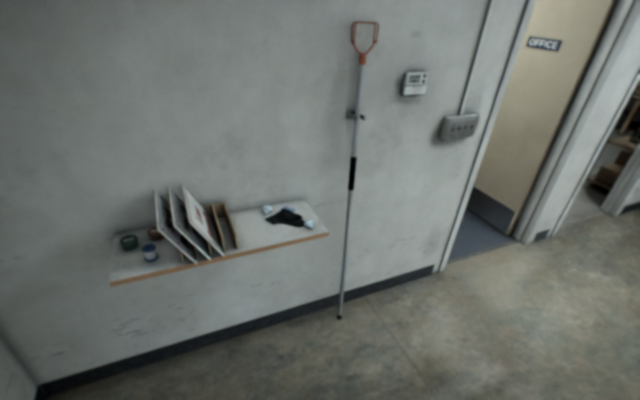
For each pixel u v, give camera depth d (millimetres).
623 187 3275
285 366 1892
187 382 1791
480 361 1973
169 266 1255
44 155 1159
